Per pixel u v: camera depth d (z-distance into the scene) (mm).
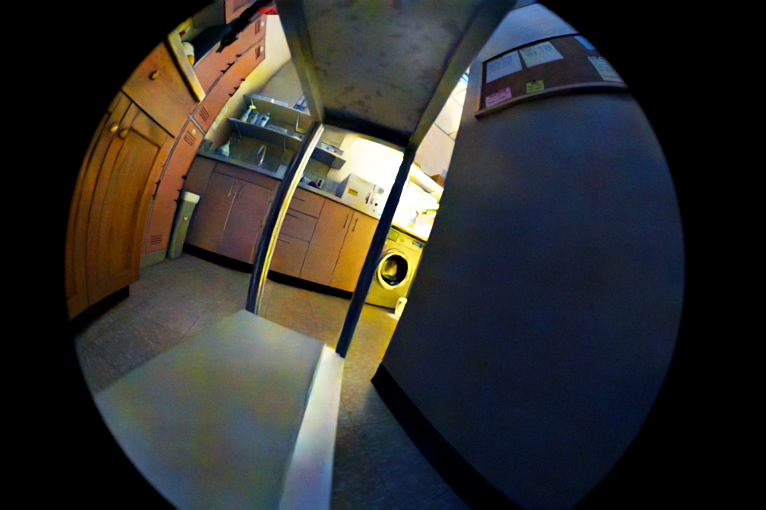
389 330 1368
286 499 90
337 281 1702
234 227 1214
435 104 300
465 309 444
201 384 143
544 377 216
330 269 1651
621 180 103
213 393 144
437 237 614
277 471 93
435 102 294
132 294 313
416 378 506
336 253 1646
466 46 123
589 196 191
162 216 596
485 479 180
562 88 160
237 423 127
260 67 933
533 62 215
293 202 1393
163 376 103
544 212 298
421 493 207
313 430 245
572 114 178
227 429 110
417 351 543
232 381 184
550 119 252
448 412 367
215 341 238
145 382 70
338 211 1575
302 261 1527
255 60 573
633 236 94
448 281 522
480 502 136
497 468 181
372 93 351
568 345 197
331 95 382
